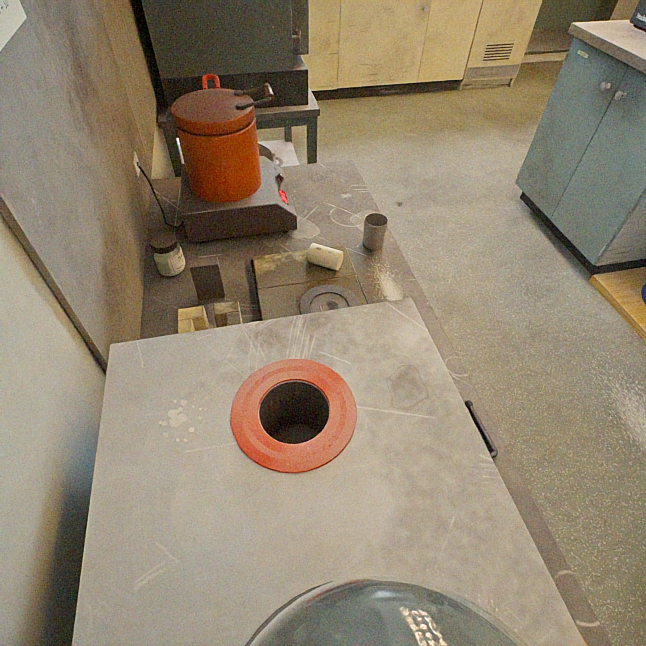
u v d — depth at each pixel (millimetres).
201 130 906
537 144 2255
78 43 781
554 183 2179
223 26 1487
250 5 1459
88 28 862
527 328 1892
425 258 2193
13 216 460
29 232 489
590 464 1485
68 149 649
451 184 2662
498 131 3150
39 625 412
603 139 1857
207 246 1085
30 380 464
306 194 1248
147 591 378
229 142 936
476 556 400
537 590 383
